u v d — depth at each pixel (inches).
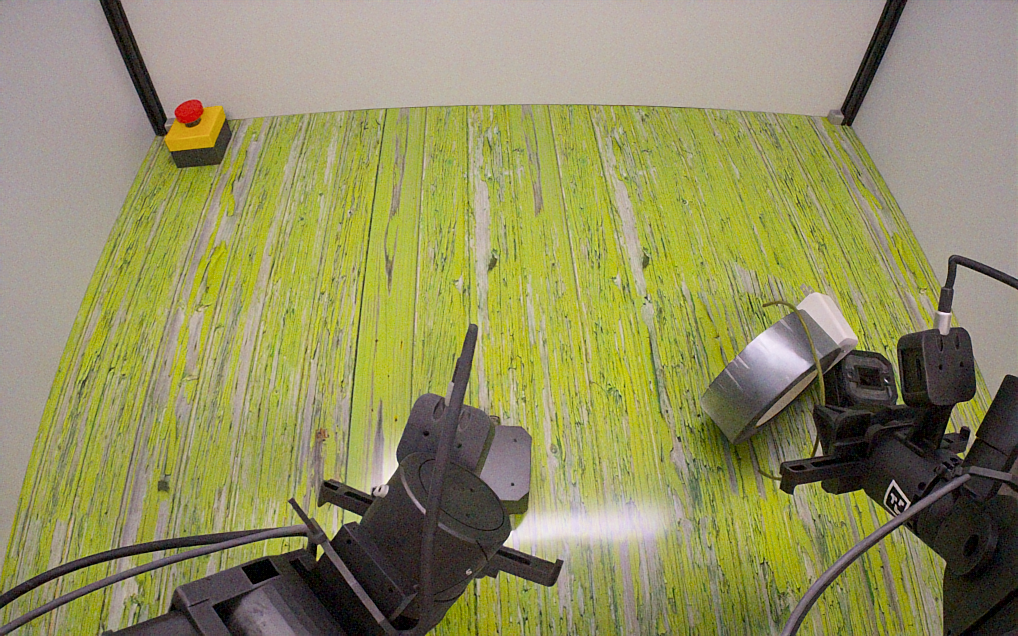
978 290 24.38
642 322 25.75
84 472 21.26
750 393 19.23
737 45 30.95
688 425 23.03
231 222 28.91
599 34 30.56
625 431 22.90
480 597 19.37
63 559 19.17
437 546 10.24
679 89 33.51
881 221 29.71
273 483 21.47
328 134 32.72
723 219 29.32
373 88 32.83
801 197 30.47
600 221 29.04
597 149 32.08
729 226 29.06
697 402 23.60
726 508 21.10
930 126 26.92
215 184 30.52
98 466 21.45
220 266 27.30
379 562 10.34
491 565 15.19
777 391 18.67
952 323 25.91
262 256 27.65
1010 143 21.39
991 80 21.95
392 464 22.05
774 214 29.65
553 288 26.72
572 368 24.46
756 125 33.91
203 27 28.53
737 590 19.36
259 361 24.43
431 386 23.93
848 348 21.85
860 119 33.38
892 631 18.10
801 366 18.61
